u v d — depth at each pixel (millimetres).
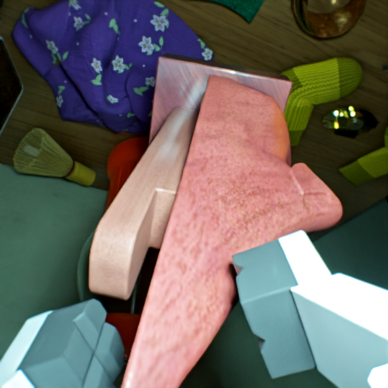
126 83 355
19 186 557
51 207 559
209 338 61
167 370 53
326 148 484
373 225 866
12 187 551
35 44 347
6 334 444
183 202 81
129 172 459
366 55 366
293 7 311
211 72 150
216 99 123
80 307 70
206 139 105
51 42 326
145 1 328
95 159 526
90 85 336
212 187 91
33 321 71
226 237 80
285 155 117
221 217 84
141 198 83
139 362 51
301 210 101
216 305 66
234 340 560
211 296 66
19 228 521
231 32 352
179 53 372
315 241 755
